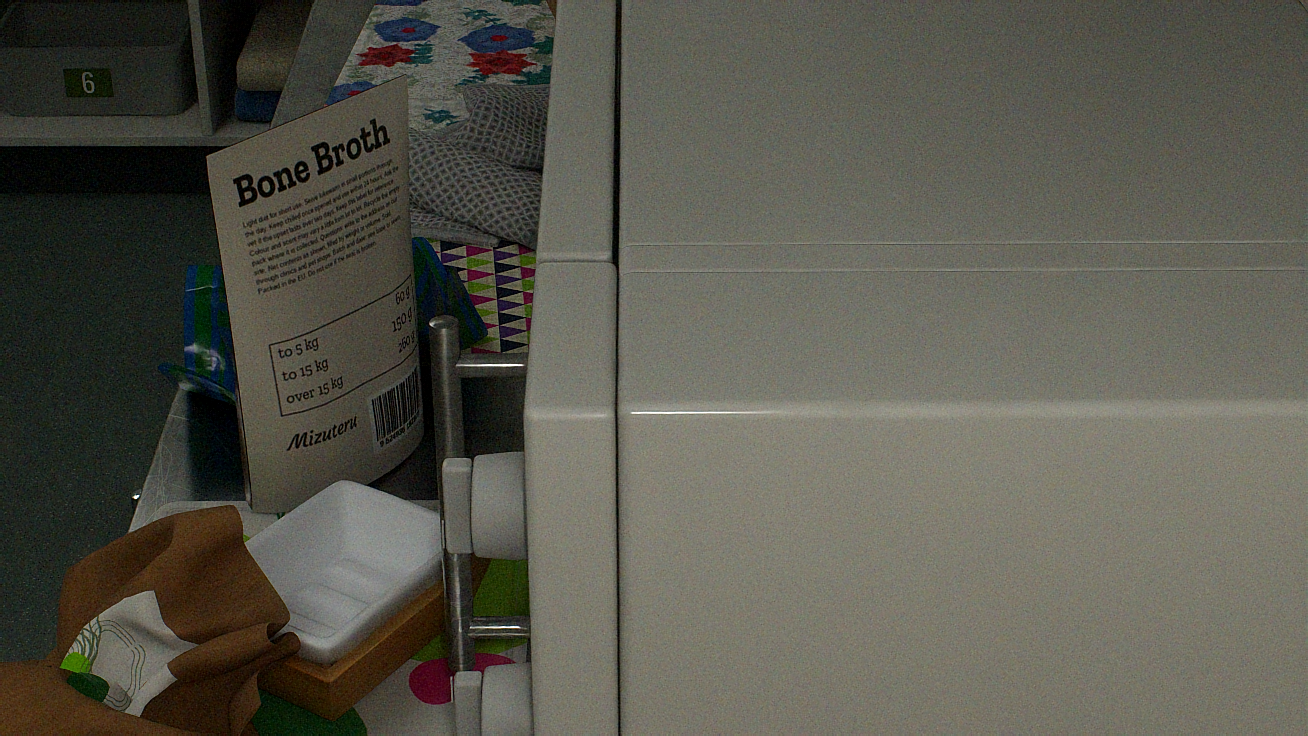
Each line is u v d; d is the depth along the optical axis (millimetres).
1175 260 815
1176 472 737
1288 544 752
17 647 2550
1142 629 770
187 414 1241
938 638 771
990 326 771
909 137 912
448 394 876
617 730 794
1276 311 781
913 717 788
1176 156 896
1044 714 788
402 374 1176
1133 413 726
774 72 973
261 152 1077
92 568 1025
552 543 750
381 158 1142
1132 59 986
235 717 951
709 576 757
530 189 1426
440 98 1622
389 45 1713
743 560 753
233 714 954
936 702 785
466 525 808
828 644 772
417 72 1665
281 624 960
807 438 729
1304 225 841
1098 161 891
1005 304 785
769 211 851
